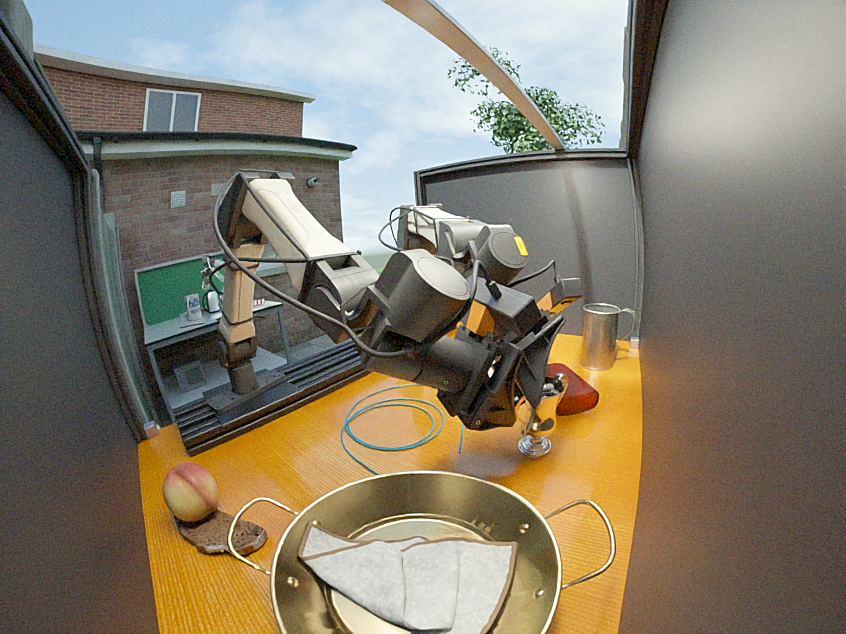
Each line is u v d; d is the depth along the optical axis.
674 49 0.129
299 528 0.240
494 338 0.303
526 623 0.129
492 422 0.332
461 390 0.309
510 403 0.332
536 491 0.324
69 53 1.571
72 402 0.165
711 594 0.056
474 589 0.191
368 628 0.153
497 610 0.161
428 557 0.228
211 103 4.001
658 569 0.111
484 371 0.296
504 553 0.226
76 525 0.097
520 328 0.264
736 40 0.060
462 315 0.247
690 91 0.128
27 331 0.116
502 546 0.235
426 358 0.282
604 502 0.269
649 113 0.295
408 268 0.244
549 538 0.204
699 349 0.176
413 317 0.242
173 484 0.221
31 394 0.104
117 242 1.662
